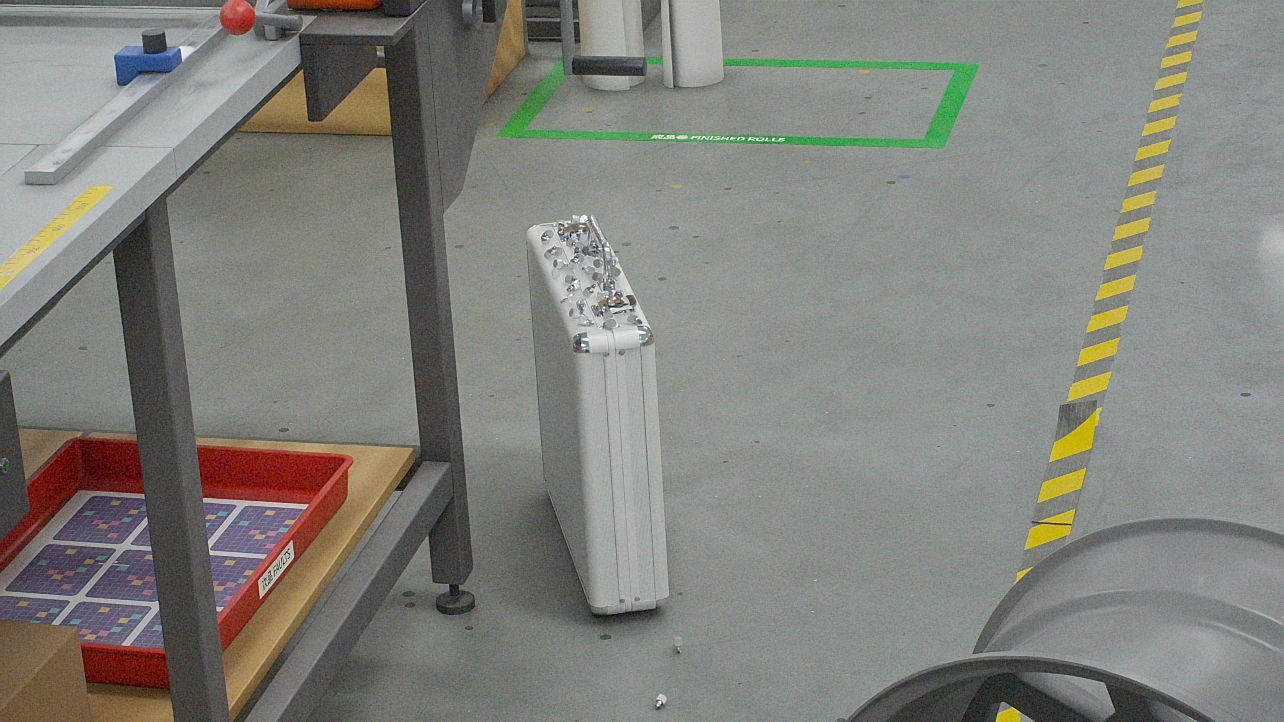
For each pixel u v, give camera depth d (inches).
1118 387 168.55
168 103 110.89
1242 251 185.81
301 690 126.23
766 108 215.14
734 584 149.74
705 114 214.67
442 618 148.17
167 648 115.58
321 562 134.64
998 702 108.37
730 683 140.82
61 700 112.30
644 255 190.61
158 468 112.55
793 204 197.39
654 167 205.25
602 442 142.91
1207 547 102.37
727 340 177.57
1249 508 154.19
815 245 190.57
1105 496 156.33
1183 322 176.33
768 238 192.11
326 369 176.89
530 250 153.22
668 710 138.87
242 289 189.08
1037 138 206.38
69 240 98.52
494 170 206.44
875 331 177.59
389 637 146.69
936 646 142.94
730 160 205.69
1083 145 204.62
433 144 140.23
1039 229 190.99
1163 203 193.95
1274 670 97.43
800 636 144.55
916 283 183.96
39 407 174.14
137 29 119.59
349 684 142.69
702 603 148.12
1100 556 104.95
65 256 98.06
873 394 169.49
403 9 118.91
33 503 139.39
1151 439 162.22
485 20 143.52
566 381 145.32
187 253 195.29
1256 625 98.98
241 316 185.04
